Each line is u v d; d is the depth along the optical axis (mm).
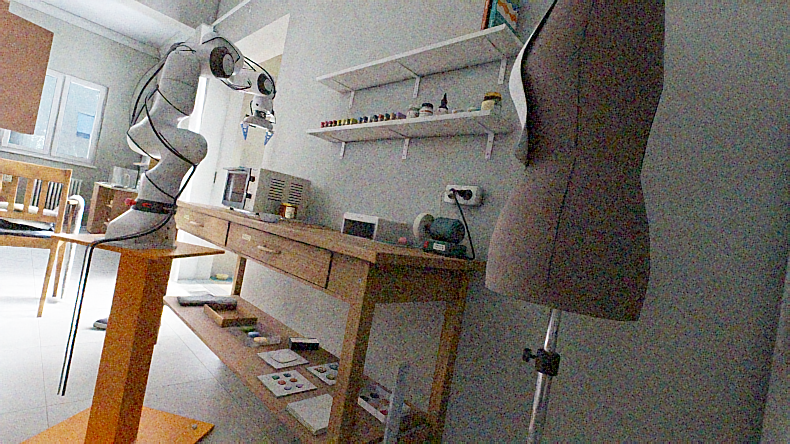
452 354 1170
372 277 876
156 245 1115
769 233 786
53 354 1692
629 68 595
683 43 939
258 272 2317
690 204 884
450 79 1454
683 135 912
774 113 806
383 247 1041
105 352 1133
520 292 609
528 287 600
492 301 1201
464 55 1320
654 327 899
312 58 2221
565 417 1007
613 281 558
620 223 573
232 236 1430
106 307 2418
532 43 705
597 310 561
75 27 5584
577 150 629
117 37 5928
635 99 607
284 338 1673
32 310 2153
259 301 2257
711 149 872
